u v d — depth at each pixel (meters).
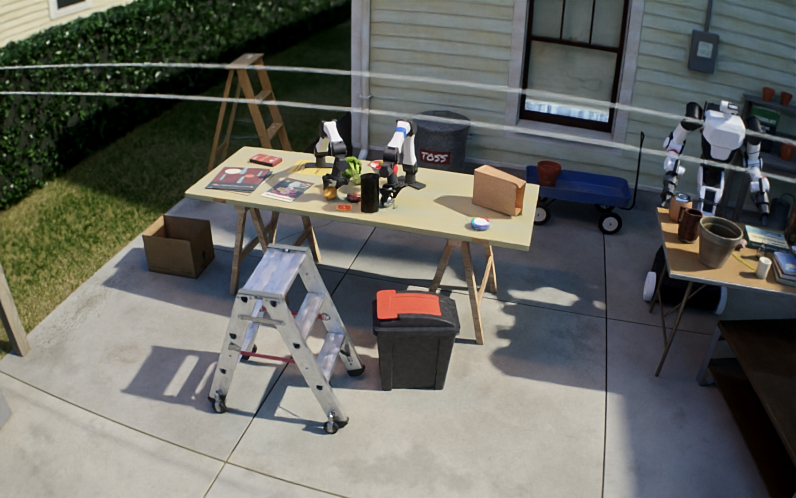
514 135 5.102
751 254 3.024
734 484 2.531
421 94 5.134
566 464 2.725
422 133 4.768
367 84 5.134
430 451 2.805
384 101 5.259
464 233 3.092
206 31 7.640
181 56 7.198
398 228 3.160
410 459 2.759
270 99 4.897
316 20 11.150
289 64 9.023
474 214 3.274
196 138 6.198
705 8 4.068
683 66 4.367
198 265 3.996
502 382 3.231
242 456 2.722
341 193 3.451
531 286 4.035
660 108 4.596
